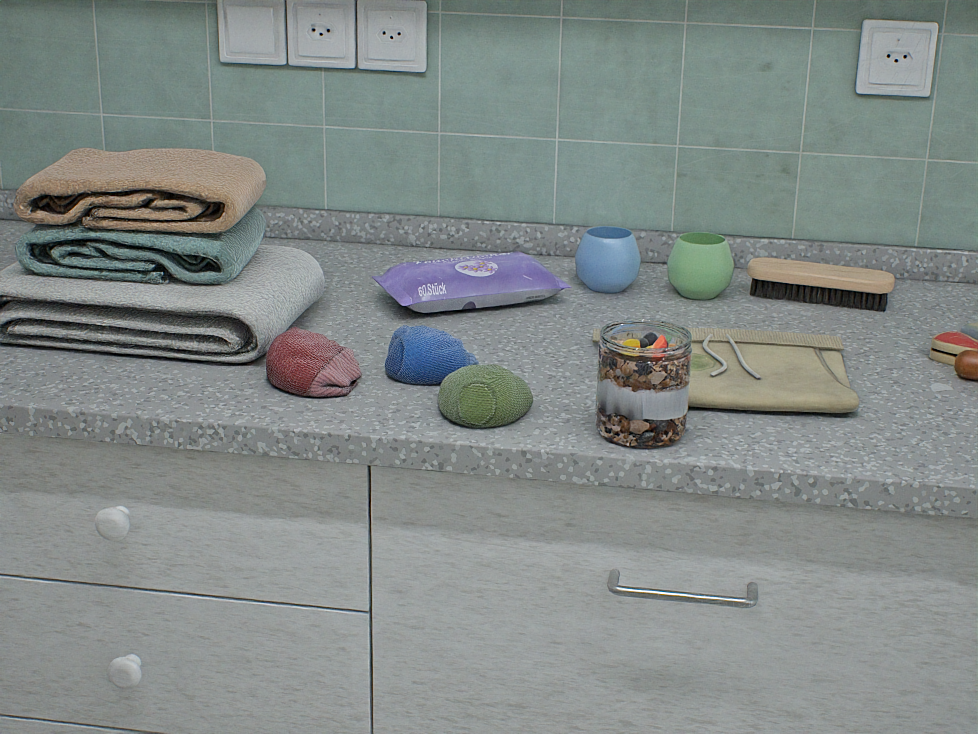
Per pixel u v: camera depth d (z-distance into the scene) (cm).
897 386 149.7
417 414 140.3
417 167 189.4
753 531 135.2
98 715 154.5
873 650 137.5
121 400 142.0
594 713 144.7
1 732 157.3
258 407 141.1
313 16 183.8
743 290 178.1
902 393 147.9
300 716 150.4
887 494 129.3
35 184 151.2
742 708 141.9
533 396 145.2
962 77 174.9
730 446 134.9
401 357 146.5
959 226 181.0
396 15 182.1
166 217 150.9
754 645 139.3
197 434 138.1
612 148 184.5
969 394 148.1
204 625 148.4
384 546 141.9
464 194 189.6
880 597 135.5
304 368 143.1
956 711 138.3
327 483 140.5
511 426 138.1
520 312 168.8
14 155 197.7
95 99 193.1
